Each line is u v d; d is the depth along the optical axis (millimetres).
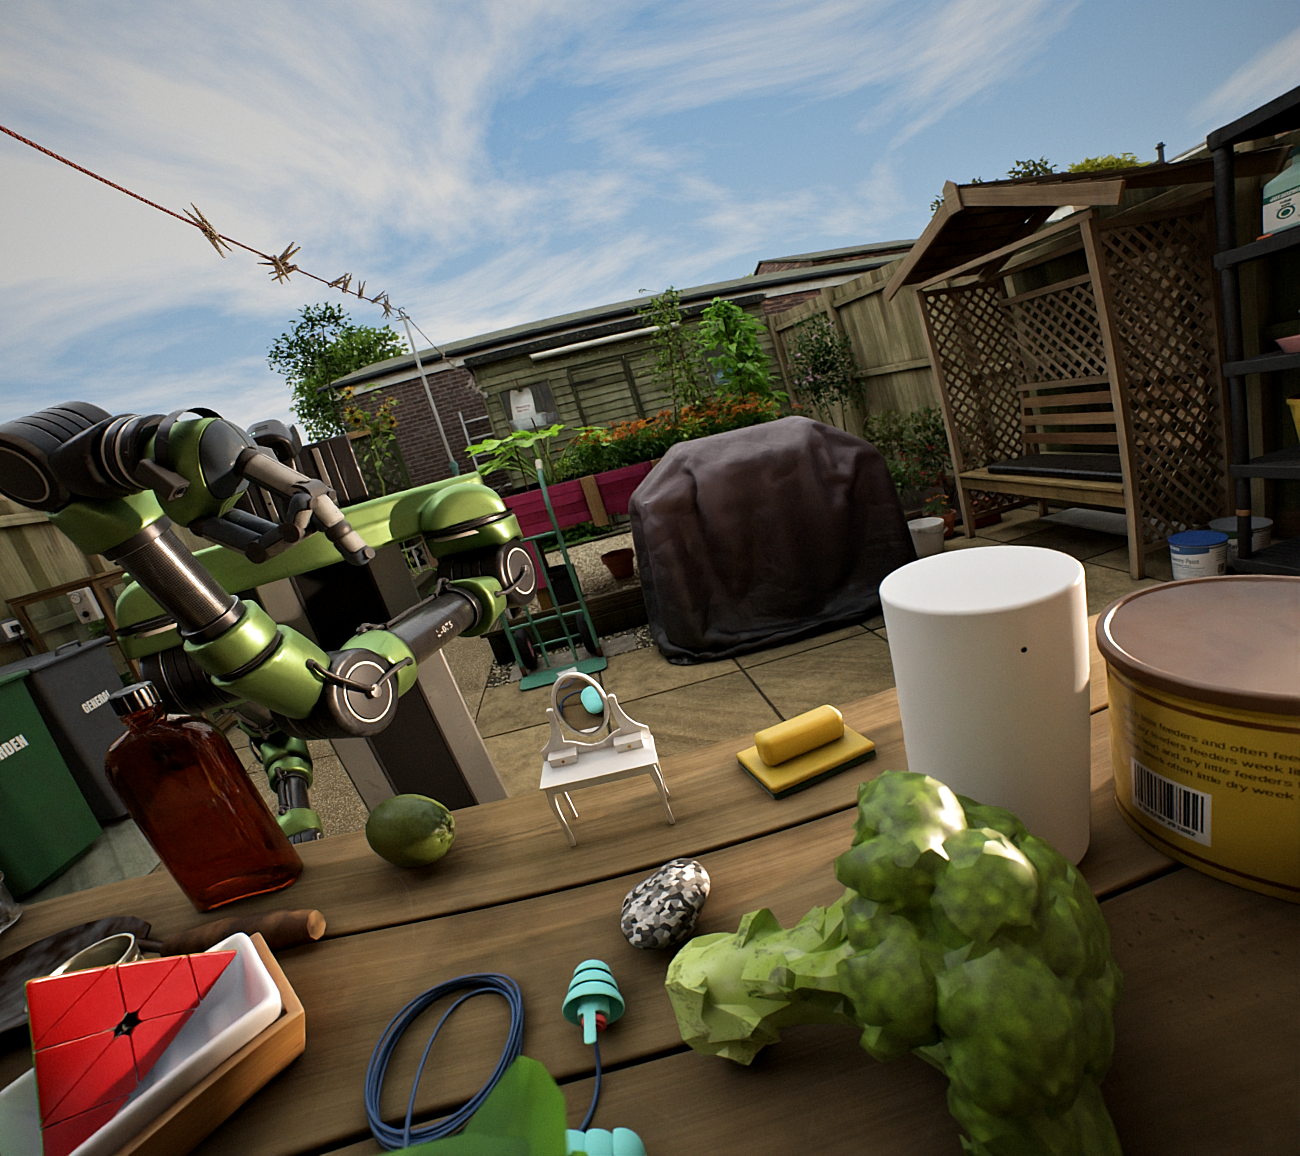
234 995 304
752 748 480
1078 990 161
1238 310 1766
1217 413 2284
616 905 354
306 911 368
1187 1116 180
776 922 248
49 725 2222
